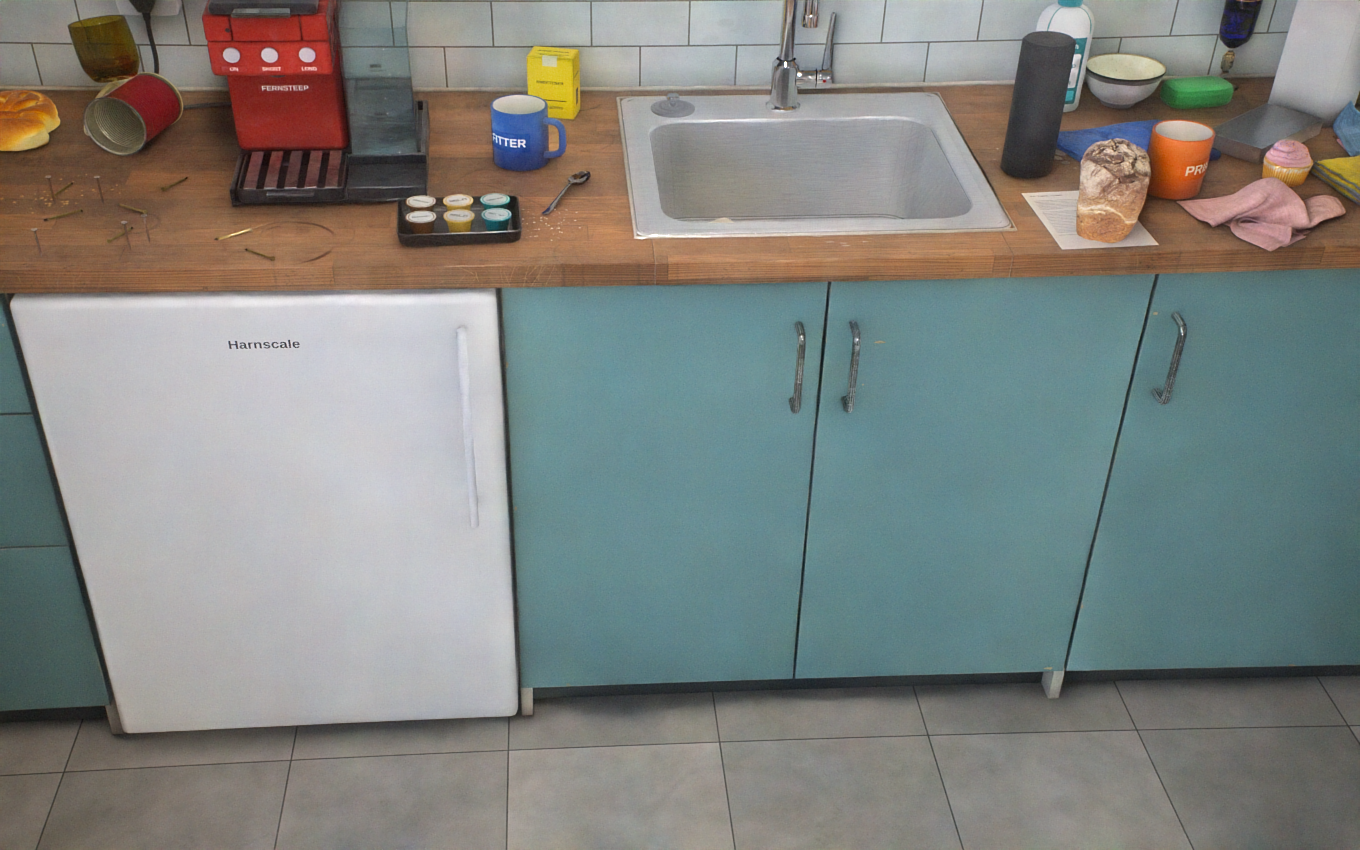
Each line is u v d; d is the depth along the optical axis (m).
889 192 2.535
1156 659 2.580
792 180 2.514
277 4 2.025
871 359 2.193
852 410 2.197
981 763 2.519
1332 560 2.475
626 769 2.492
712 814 2.418
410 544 2.301
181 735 2.544
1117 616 2.517
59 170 2.250
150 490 2.212
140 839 2.367
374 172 2.203
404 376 2.128
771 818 2.413
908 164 2.500
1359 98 2.521
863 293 2.129
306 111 2.217
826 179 2.517
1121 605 2.504
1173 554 2.447
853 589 2.447
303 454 2.193
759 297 2.121
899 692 2.651
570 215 2.169
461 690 2.483
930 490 2.340
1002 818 2.425
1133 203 2.068
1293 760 2.545
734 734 2.561
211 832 2.378
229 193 2.203
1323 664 2.609
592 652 2.488
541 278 2.058
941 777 2.492
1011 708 2.625
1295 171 2.253
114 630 2.358
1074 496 2.365
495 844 2.362
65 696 2.463
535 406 2.201
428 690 2.478
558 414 2.212
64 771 2.479
